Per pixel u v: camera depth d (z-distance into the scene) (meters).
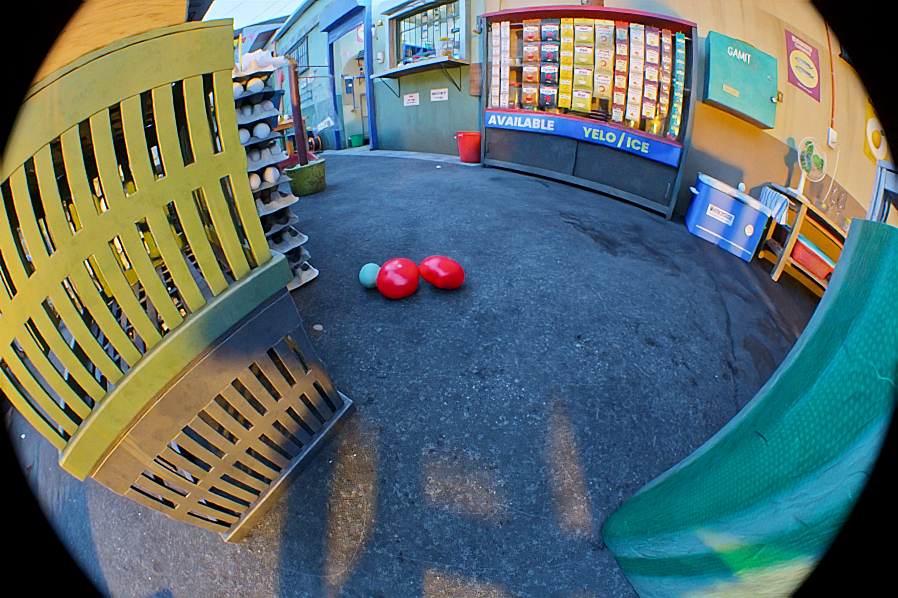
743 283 0.653
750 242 0.758
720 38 0.396
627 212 1.179
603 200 1.317
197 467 0.143
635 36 0.731
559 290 0.634
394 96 2.423
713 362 0.398
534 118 1.395
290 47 3.082
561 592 0.148
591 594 0.134
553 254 0.782
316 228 0.979
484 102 1.562
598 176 1.359
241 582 0.115
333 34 2.313
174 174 0.106
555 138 1.402
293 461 0.275
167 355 0.122
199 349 0.150
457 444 0.341
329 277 0.690
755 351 0.387
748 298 0.573
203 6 0.070
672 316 0.535
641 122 1.190
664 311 0.553
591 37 0.892
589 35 0.889
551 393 0.404
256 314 0.204
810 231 0.512
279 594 0.123
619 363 0.440
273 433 0.241
